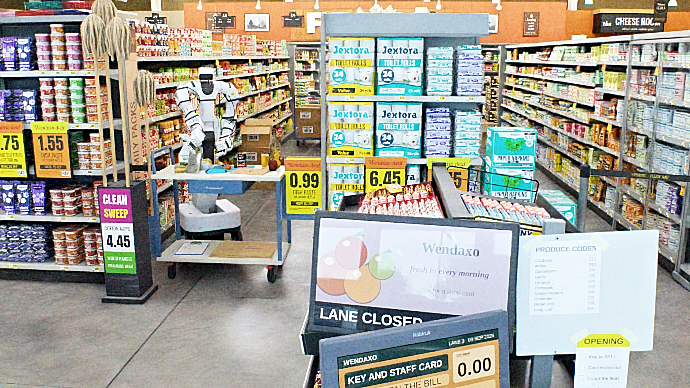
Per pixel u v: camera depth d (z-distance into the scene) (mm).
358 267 1207
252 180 4620
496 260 1145
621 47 6514
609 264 1168
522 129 4218
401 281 1186
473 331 1066
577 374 1217
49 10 4407
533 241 1166
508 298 1138
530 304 1194
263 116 10619
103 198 4276
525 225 1288
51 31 4436
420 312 1175
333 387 979
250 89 9757
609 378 1214
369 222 1205
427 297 1173
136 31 5358
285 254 4912
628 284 1173
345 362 983
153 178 4675
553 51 9231
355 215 1214
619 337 1194
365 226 1207
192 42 6889
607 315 1190
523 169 4172
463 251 1160
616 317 1189
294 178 4682
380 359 1005
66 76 4912
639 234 1151
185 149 4969
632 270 1167
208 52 7516
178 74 6419
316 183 4677
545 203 1783
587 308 1187
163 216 5873
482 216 1291
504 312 1088
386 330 1014
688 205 4713
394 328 1022
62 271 4800
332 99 4343
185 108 5208
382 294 1194
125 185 4315
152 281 4654
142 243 4452
